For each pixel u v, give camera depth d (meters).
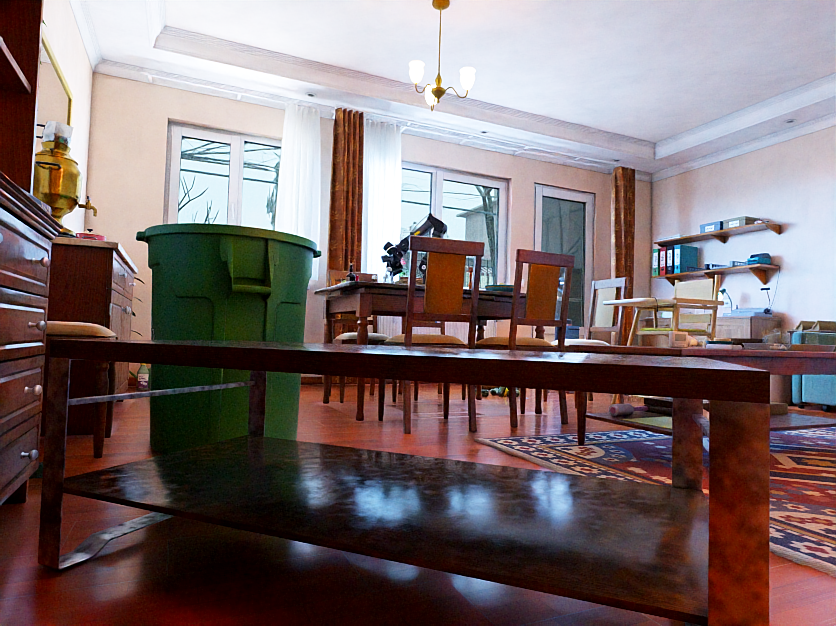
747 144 5.536
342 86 4.615
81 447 2.061
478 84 4.766
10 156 1.404
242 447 1.404
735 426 0.596
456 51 4.228
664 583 0.681
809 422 2.321
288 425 2.144
